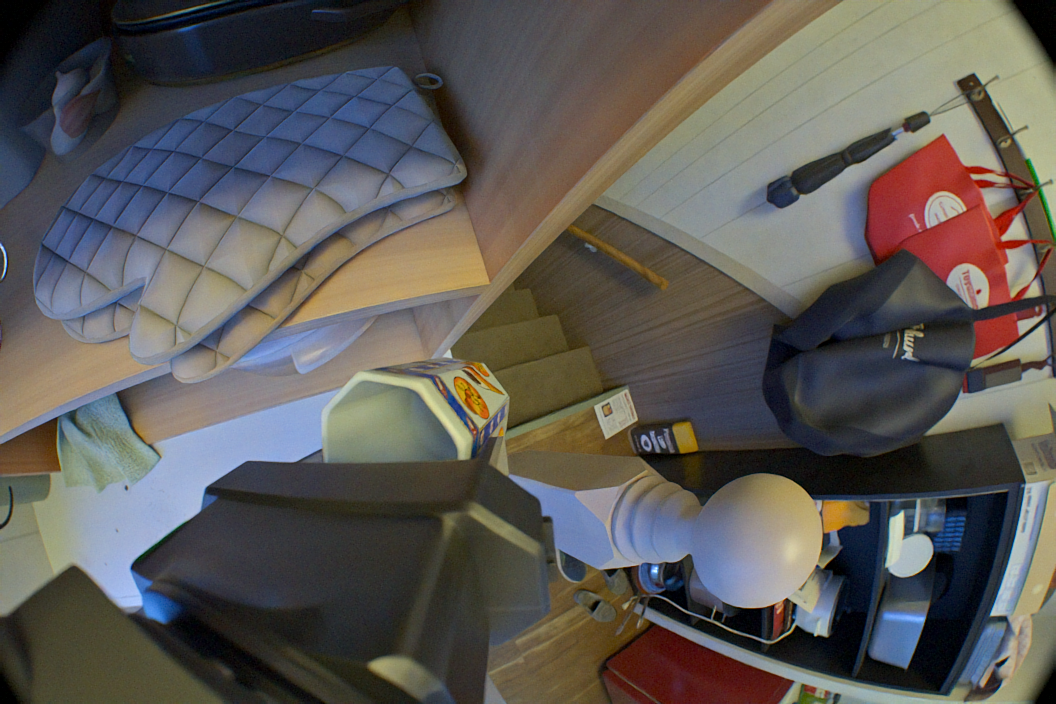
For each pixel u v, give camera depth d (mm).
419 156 162
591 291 1597
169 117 126
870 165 457
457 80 195
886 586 440
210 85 144
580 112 114
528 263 212
